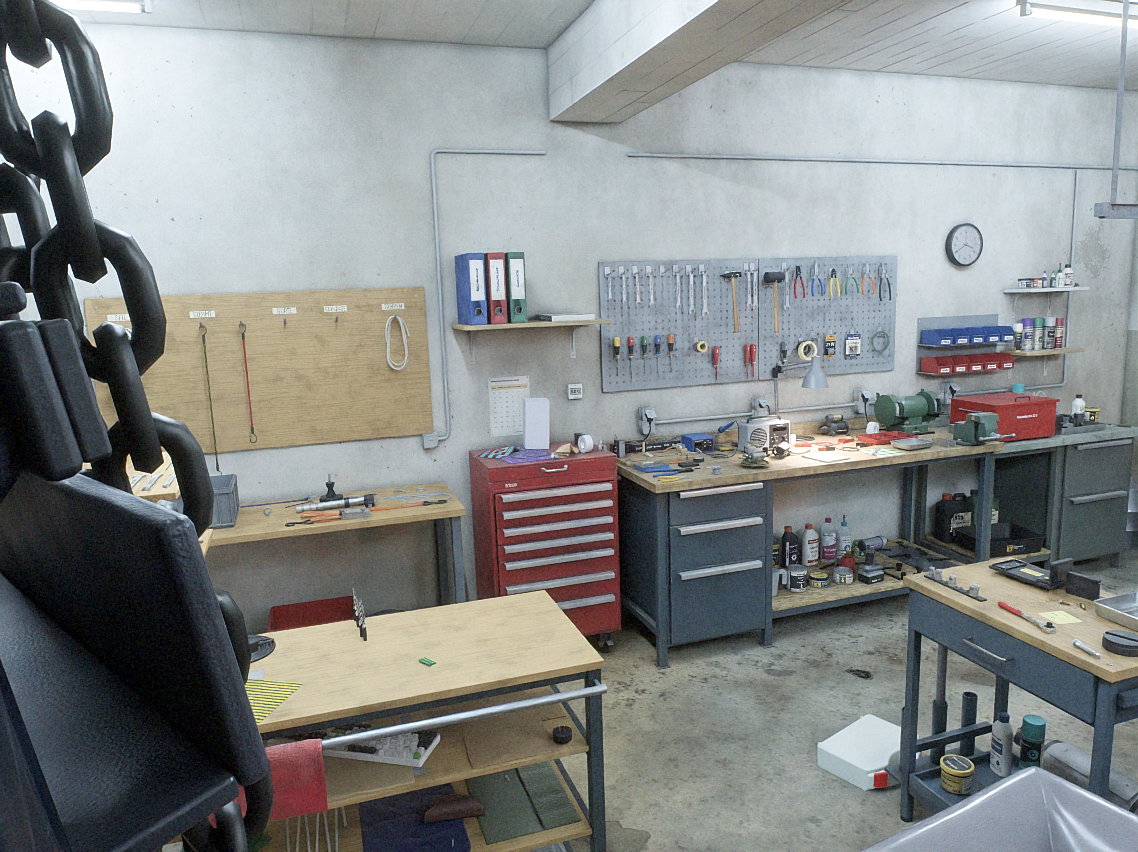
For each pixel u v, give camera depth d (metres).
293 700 1.851
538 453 3.773
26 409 0.113
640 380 4.169
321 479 3.732
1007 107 4.693
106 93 0.135
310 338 3.613
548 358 4.004
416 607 3.971
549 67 3.757
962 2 3.297
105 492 0.126
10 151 0.131
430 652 2.079
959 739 2.662
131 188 3.310
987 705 3.292
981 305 4.843
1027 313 4.970
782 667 3.691
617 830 2.615
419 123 3.642
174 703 0.128
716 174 4.153
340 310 3.637
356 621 2.249
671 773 2.914
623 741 3.133
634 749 3.075
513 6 3.185
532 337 3.962
